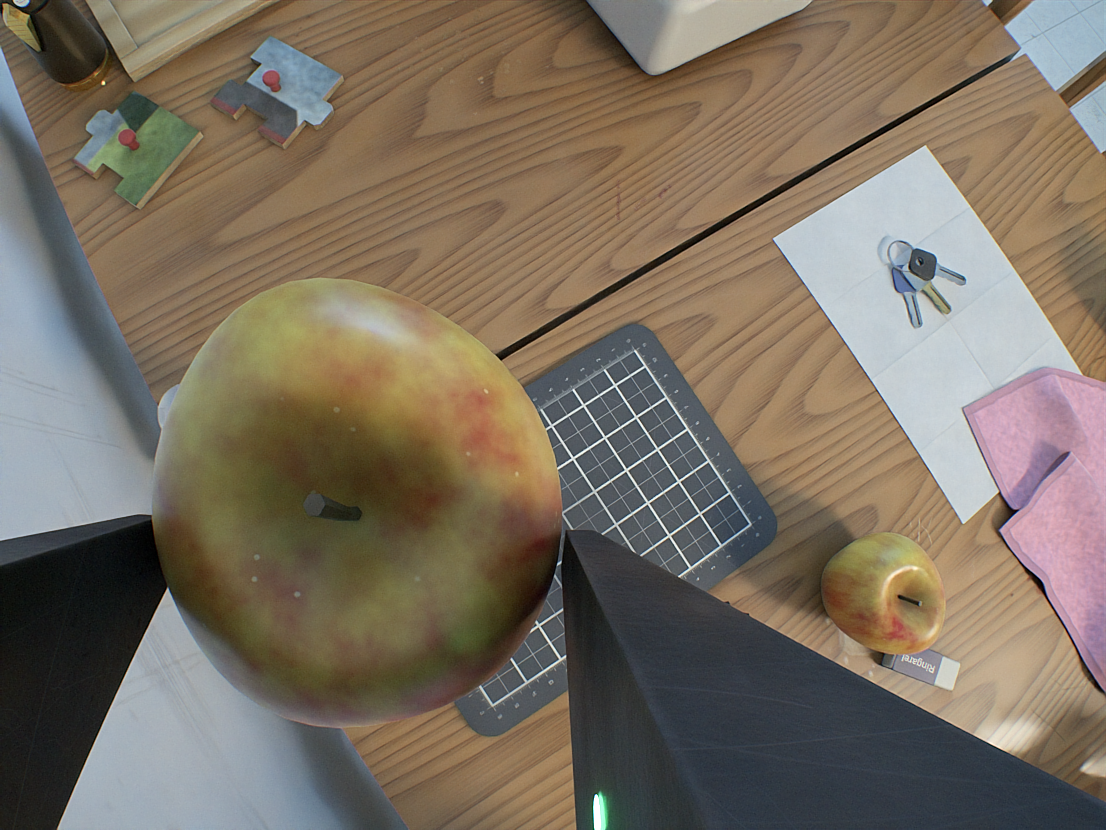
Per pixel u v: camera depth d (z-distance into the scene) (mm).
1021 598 402
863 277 433
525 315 406
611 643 56
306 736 391
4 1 319
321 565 86
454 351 89
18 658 65
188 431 79
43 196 470
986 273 445
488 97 433
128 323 382
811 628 386
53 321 382
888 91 468
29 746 65
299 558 85
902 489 408
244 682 81
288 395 80
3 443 267
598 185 428
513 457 88
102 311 474
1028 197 464
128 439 400
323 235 404
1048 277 452
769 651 50
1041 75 492
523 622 89
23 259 382
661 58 416
